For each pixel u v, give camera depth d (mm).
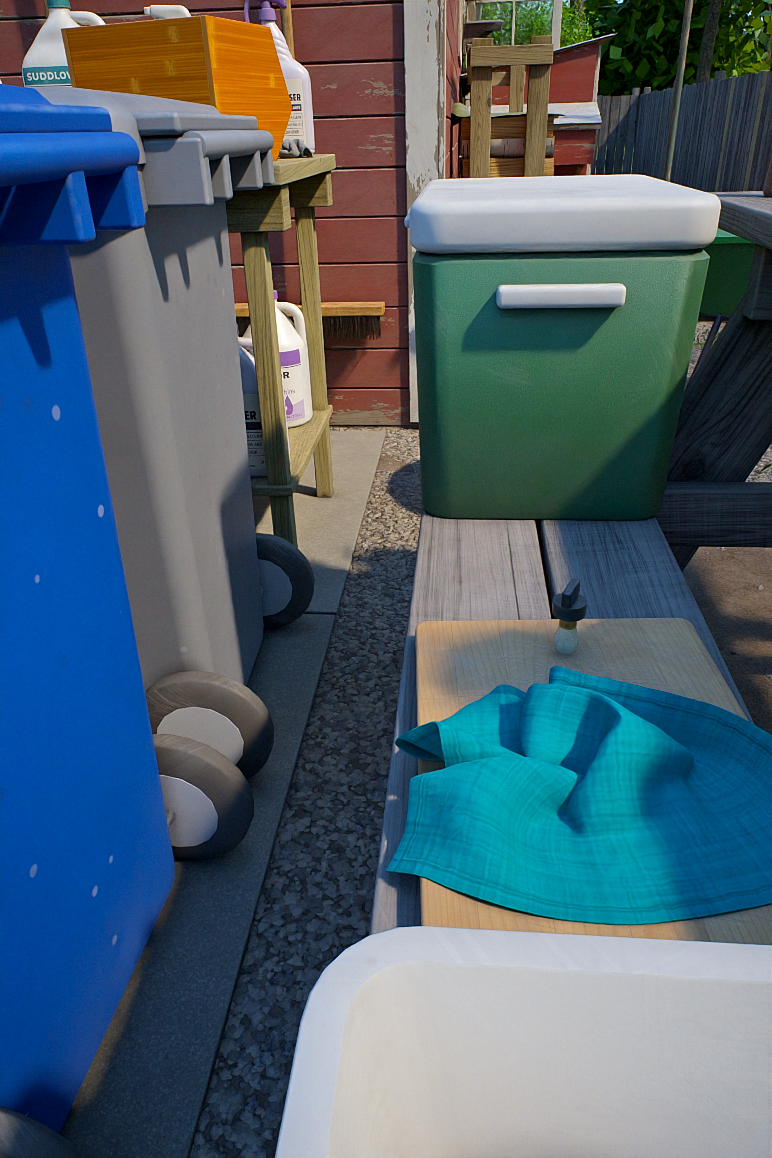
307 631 1543
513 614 778
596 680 580
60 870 725
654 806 515
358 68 2119
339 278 2388
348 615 1608
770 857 484
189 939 959
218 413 1147
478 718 594
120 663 819
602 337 843
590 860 486
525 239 798
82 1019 785
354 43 2092
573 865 483
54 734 701
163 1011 881
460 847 482
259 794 1166
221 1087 819
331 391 2563
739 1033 300
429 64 2088
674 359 852
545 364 863
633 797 508
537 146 3450
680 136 9874
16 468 621
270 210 1315
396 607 1622
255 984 916
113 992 850
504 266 815
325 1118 255
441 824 500
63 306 673
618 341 844
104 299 845
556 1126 327
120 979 866
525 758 516
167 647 1093
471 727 588
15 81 2202
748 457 1127
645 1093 316
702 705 556
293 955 948
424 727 532
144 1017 875
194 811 996
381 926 477
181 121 783
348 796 1168
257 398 1529
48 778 695
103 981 825
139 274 845
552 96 5987
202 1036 855
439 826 500
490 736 583
